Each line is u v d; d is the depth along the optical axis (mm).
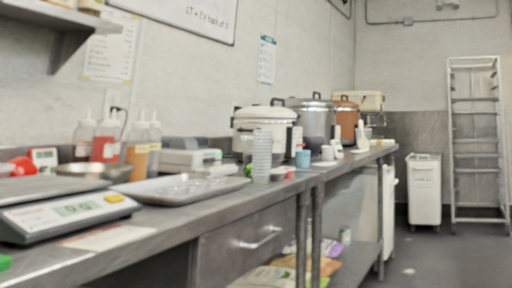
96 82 1326
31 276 425
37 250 503
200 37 1943
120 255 553
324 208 2728
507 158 4147
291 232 1163
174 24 1739
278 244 1074
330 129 2263
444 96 4485
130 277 759
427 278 2482
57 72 1153
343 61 4387
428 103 4503
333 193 2742
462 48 4590
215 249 796
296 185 1206
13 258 468
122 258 556
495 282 2383
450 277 2489
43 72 1137
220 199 912
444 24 4715
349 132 2781
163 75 1665
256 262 950
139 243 591
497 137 4154
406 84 4619
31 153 995
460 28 4659
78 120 1243
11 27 1051
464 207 4101
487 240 3262
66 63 1217
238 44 2294
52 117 1154
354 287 1819
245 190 1041
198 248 747
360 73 4779
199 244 750
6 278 409
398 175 4350
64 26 1128
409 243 3235
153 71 1608
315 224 1448
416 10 4840
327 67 3844
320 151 2173
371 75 4742
